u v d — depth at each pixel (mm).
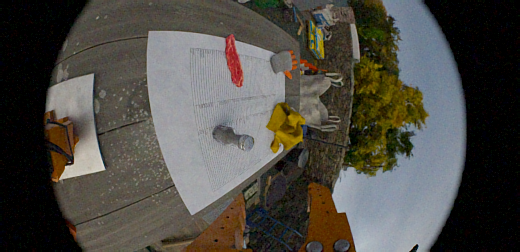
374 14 7691
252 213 2219
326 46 4007
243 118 364
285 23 1940
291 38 501
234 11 247
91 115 78
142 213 164
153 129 185
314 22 3428
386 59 11245
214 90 273
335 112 3591
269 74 419
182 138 235
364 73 6979
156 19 125
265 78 406
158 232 189
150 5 99
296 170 3382
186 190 255
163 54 165
